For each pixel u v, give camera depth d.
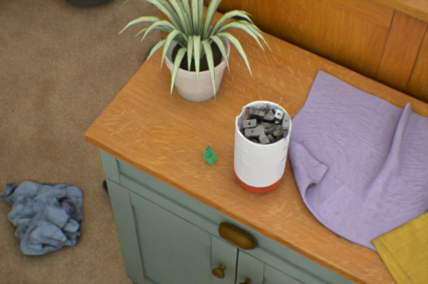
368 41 1.578
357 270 1.361
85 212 2.341
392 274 1.355
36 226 2.214
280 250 1.502
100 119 1.551
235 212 1.429
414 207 1.433
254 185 1.416
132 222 1.799
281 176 1.435
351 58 1.644
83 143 2.490
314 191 1.455
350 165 1.490
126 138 1.524
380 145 1.516
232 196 1.448
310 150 1.509
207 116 1.558
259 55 1.655
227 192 1.453
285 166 1.489
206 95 1.562
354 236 1.397
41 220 2.219
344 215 1.425
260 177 1.390
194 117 1.556
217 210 1.504
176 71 1.393
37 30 2.779
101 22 2.805
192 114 1.560
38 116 2.552
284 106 1.574
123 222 1.831
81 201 2.352
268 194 1.452
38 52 2.717
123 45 2.740
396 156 1.470
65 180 2.407
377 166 1.488
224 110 1.567
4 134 2.508
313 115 1.559
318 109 1.569
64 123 2.536
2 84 2.631
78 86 2.628
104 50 2.725
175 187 1.480
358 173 1.479
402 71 1.584
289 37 1.703
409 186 1.462
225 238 1.520
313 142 1.521
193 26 1.499
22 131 2.516
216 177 1.473
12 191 2.352
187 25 1.496
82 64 2.686
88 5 2.827
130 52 2.721
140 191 1.639
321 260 1.377
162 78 1.615
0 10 2.837
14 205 2.309
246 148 1.329
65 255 2.255
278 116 1.323
